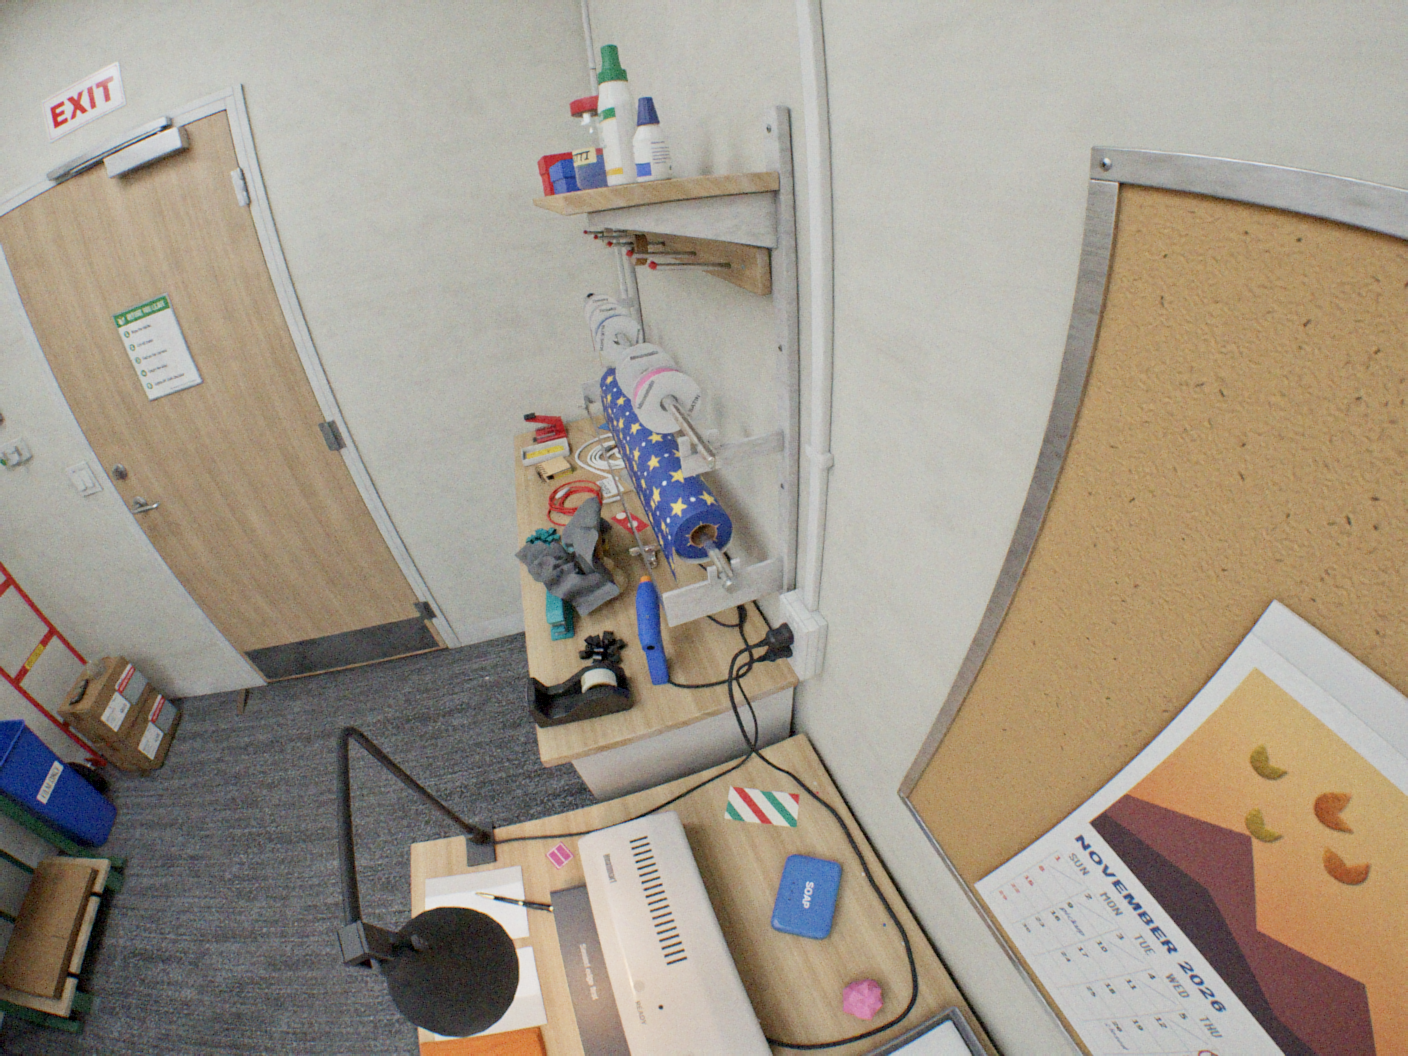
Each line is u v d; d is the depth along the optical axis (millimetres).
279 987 656
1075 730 227
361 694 1620
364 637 1680
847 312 405
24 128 604
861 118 311
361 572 1561
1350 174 76
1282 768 104
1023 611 265
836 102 330
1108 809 194
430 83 1036
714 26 462
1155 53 124
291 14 822
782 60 373
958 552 335
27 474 946
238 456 1245
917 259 307
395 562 1590
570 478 1271
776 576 664
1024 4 167
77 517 1079
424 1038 333
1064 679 235
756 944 461
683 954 408
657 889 483
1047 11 158
